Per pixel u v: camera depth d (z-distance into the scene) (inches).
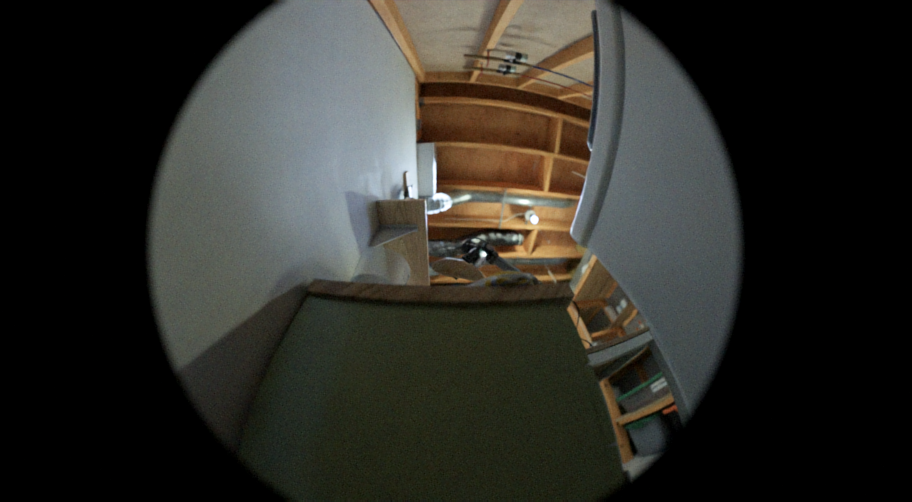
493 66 37.06
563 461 3.15
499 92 54.77
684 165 3.12
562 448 3.62
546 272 99.55
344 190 15.28
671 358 3.34
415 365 7.13
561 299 9.88
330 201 13.21
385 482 2.95
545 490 2.34
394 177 31.62
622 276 7.40
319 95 8.96
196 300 2.85
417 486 2.96
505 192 68.50
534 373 6.59
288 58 4.89
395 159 31.26
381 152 23.85
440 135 65.47
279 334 7.40
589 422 4.17
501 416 5.21
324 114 10.23
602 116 7.37
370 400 5.63
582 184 73.38
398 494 2.62
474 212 84.03
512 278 10.93
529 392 5.90
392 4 10.76
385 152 25.53
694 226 3.10
